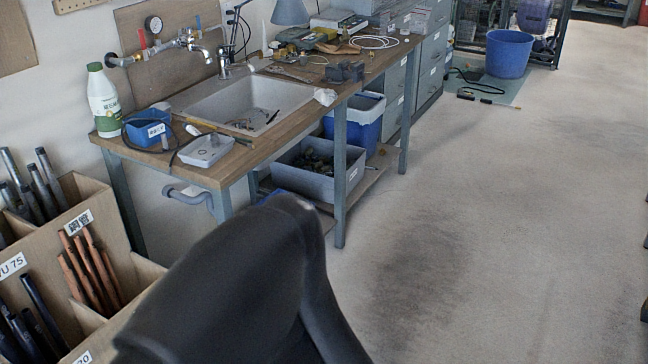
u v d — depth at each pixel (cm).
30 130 142.7
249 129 190.1
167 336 56.8
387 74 279.9
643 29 544.5
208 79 196.5
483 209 260.6
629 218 251.5
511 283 214.4
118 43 161.3
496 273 219.9
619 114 356.5
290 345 84.8
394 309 203.4
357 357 98.2
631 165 295.8
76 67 150.3
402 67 297.9
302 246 78.3
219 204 143.4
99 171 169.0
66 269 140.1
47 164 145.3
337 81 189.8
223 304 63.0
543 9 427.0
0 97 132.3
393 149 280.7
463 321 197.2
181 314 59.3
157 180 194.8
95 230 149.2
